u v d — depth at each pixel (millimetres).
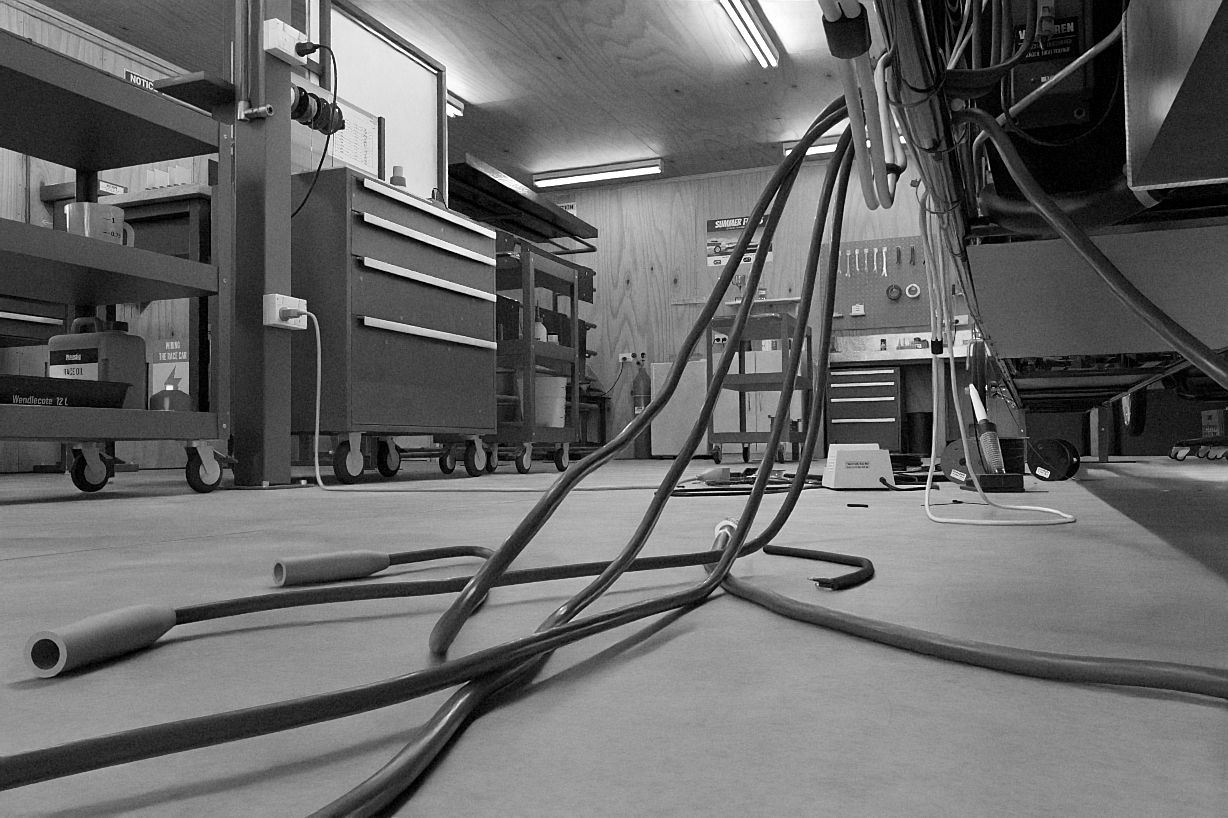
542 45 6048
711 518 1233
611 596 585
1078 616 498
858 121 372
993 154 1140
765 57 6161
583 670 389
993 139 671
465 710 311
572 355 4126
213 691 361
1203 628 462
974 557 767
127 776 267
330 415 2679
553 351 3952
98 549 917
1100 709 323
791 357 707
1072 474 2386
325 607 556
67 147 2250
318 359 2407
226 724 266
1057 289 1543
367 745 292
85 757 245
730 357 663
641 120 7446
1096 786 250
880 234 8325
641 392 8858
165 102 2121
